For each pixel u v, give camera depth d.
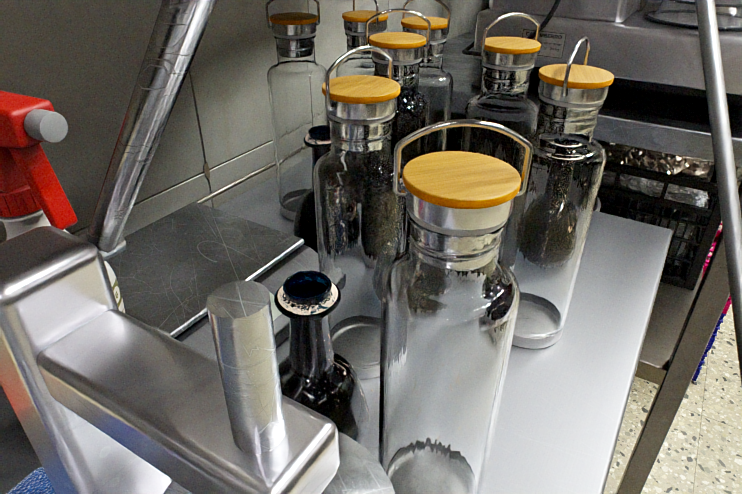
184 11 0.151
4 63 0.497
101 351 0.219
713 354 1.594
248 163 0.819
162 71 0.168
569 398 0.465
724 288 0.839
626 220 0.734
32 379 0.225
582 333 0.537
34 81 0.524
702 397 1.453
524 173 0.253
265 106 0.816
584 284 0.607
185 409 0.194
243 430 0.173
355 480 0.230
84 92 0.570
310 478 0.180
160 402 0.196
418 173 0.252
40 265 0.217
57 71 0.540
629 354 0.512
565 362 0.502
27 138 0.293
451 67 1.058
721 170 0.693
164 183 0.694
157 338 0.226
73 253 0.226
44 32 0.519
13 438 0.425
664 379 0.965
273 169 0.875
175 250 0.560
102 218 0.228
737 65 0.729
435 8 1.203
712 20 0.708
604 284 0.608
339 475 0.231
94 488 0.268
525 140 0.244
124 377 0.207
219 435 0.184
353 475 0.232
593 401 0.462
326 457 0.187
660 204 1.113
